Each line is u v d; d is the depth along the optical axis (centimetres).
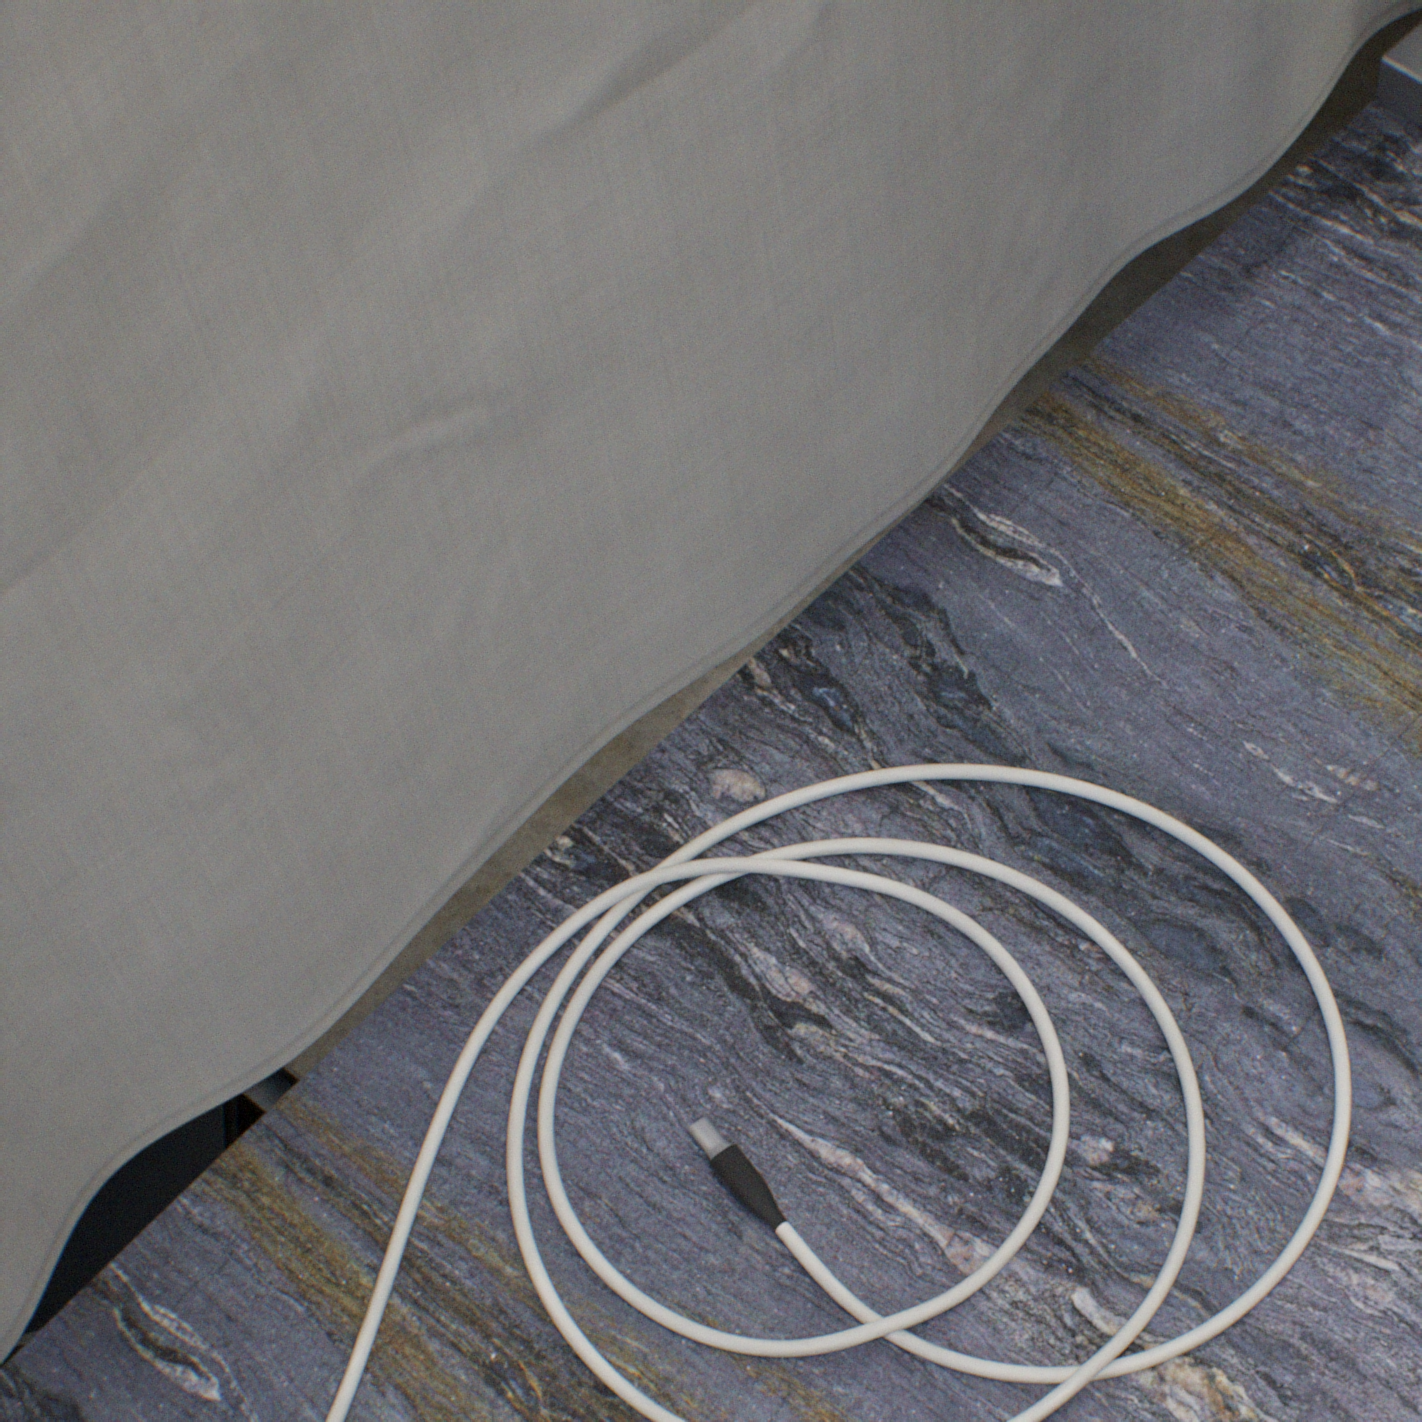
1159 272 230.3
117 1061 91.7
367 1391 92.0
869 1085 96.6
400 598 88.1
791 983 98.5
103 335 70.7
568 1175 95.4
